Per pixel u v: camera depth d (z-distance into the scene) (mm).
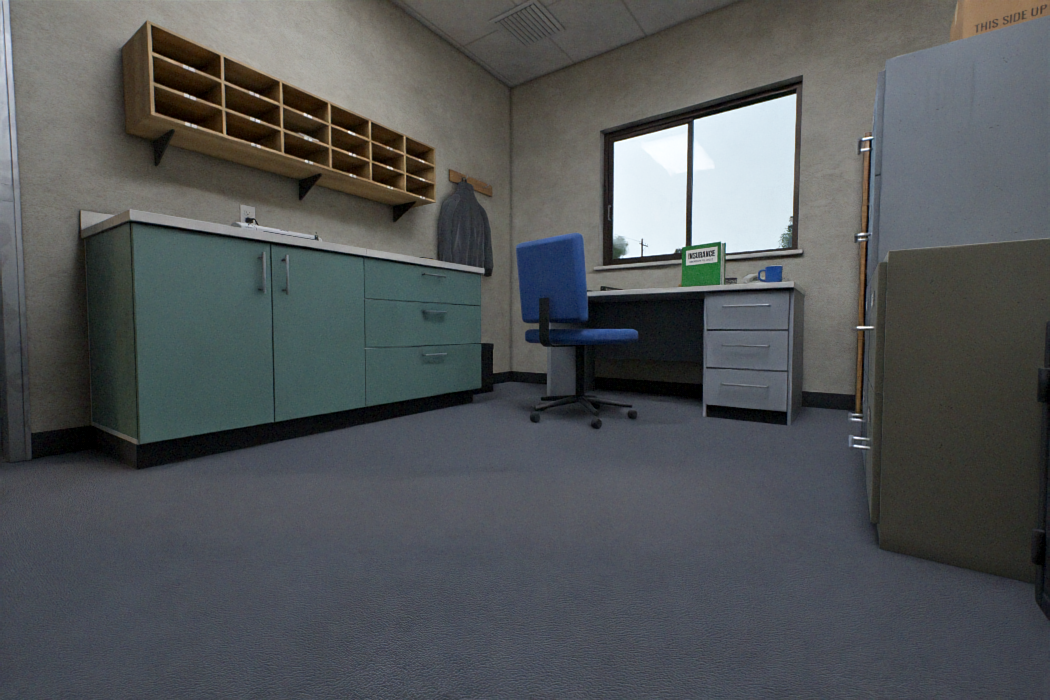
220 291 1772
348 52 2837
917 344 1004
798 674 674
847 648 729
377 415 2462
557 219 3947
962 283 961
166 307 1634
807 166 2894
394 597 860
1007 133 1212
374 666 687
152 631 770
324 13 2705
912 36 2595
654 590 884
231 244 1800
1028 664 701
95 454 1836
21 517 1234
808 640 747
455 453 1838
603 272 3716
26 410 1758
